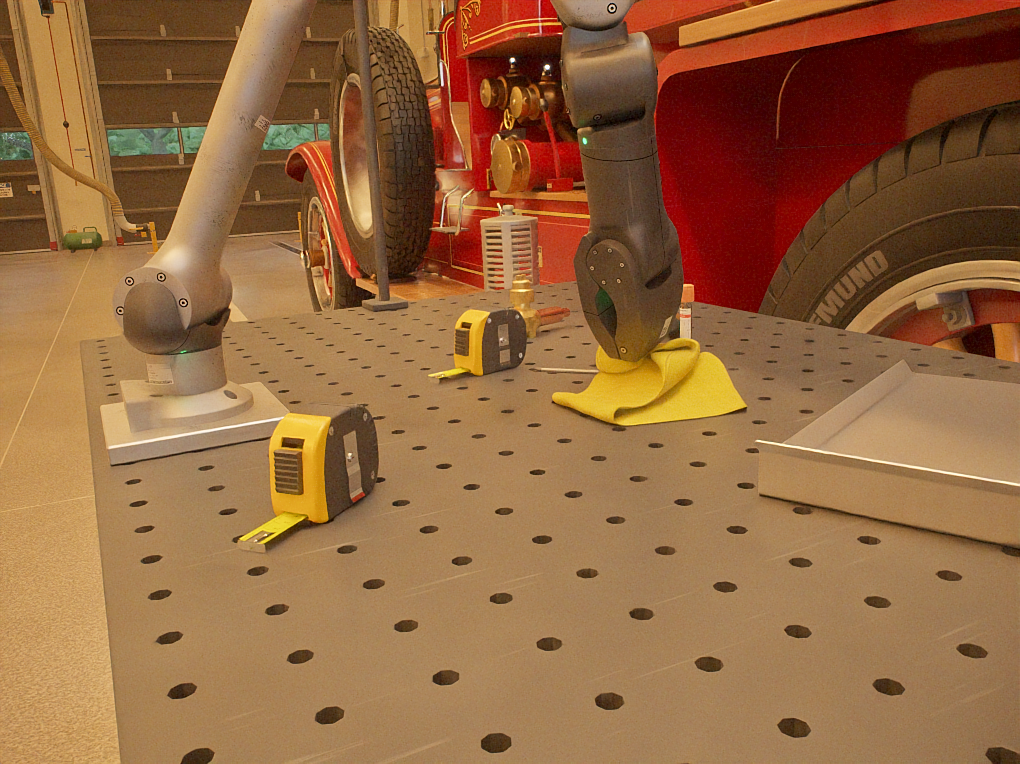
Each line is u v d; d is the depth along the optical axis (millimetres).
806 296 1324
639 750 333
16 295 7992
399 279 3658
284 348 1125
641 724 348
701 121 1626
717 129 1643
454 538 530
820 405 764
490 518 557
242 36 692
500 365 941
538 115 2757
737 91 1633
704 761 325
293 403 866
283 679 391
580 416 767
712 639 406
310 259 4781
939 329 1192
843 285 1257
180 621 447
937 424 693
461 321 935
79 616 2030
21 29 12178
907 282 1164
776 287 1388
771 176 1717
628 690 371
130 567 512
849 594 441
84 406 3925
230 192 722
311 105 14008
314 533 547
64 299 7557
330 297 4994
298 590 474
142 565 514
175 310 704
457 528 544
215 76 13351
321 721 369
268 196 14037
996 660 379
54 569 2284
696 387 790
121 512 597
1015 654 383
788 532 515
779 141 1701
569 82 685
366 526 554
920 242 1125
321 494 555
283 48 693
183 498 618
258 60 689
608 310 798
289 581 485
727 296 1735
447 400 840
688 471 622
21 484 2944
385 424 771
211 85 13355
